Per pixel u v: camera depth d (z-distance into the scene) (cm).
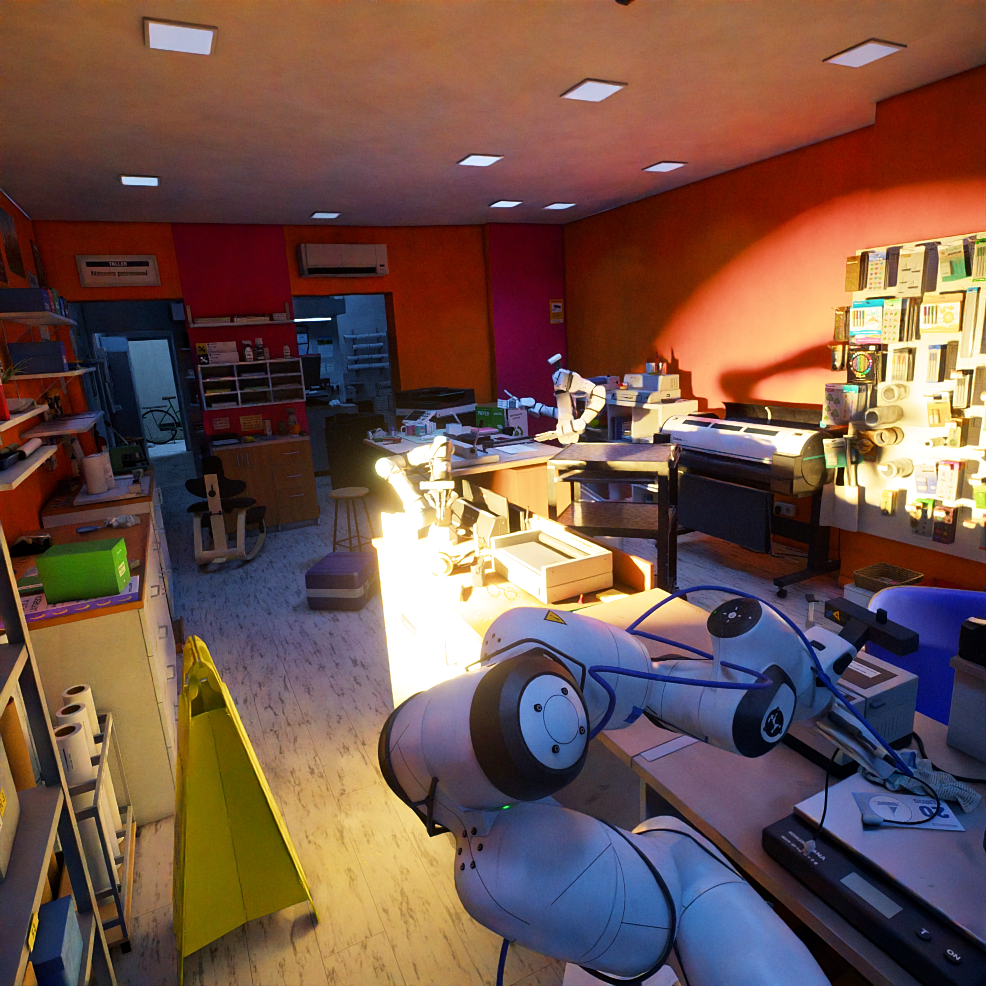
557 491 432.4
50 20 222.5
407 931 198.1
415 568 244.3
